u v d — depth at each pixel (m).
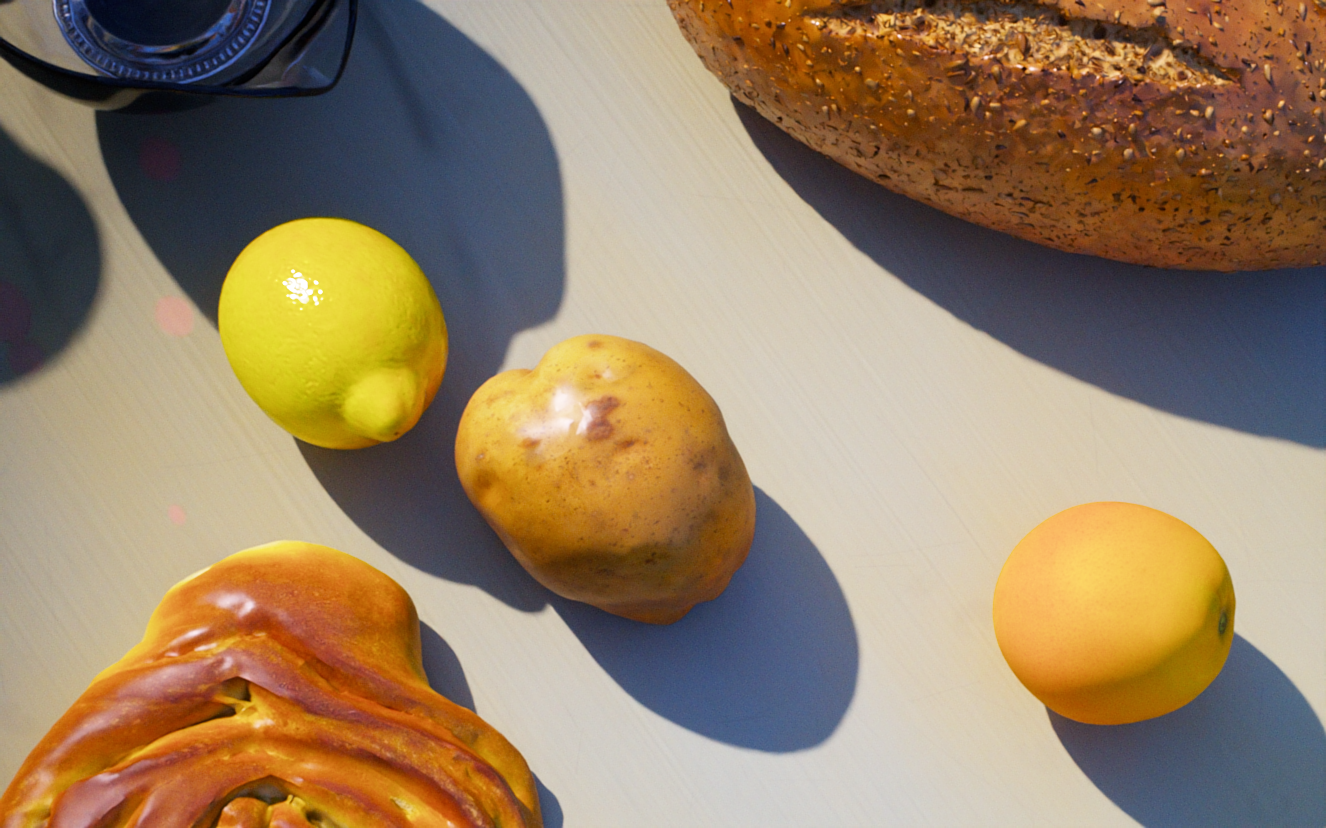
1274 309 1.073
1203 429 1.062
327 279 0.989
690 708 1.029
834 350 1.059
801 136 1.041
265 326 0.990
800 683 1.033
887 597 1.042
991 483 1.053
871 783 1.028
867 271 1.066
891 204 1.072
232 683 0.975
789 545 1.043
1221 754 1.038
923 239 1.070
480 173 1.065
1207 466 1.059
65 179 1.055
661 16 1.082
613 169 1.068
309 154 1.062
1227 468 1.060
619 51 1.078
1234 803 1.034
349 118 1.066
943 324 1.064
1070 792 1.031
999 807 1.029
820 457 1.051
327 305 0.986
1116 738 1.037
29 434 1.034
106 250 1.050
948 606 1.043
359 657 0.983
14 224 1.050
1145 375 1.065
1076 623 0.980
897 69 0.995
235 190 1.058
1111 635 0.979
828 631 1.038
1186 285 1.073
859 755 1.029
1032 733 1.035
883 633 1.039
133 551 1.028
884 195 1.073
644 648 1.033
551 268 1.059
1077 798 1.031
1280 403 1.066
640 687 1.030
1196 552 0.991
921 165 1.019
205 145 1.061
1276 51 0.988
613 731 1.026
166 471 1.035
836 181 1.073
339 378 0.987
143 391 1.040
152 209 1.054
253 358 0.995
